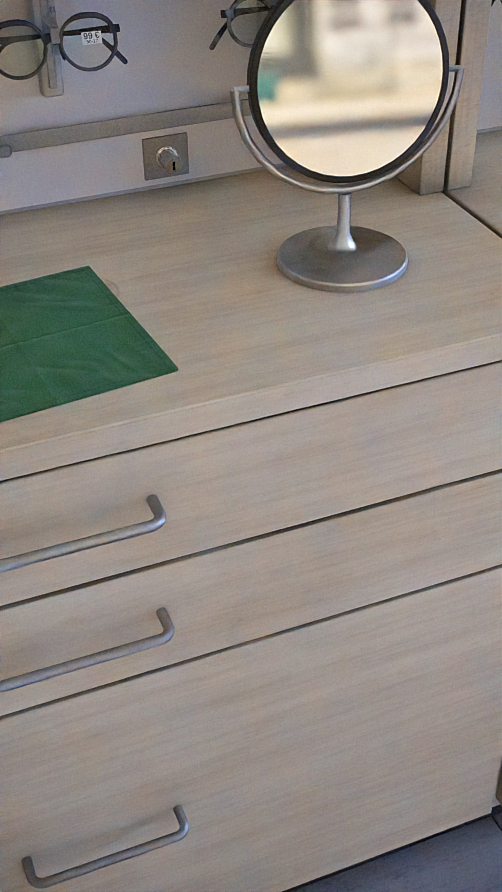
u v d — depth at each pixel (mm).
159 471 903
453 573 1121
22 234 1118
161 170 1190
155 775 1122
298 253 1054
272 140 963
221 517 958
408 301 1000
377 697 1190
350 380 919
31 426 852
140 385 896
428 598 1128
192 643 1033
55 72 1073
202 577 990
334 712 1176
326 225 1127
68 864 1150
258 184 1210
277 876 1315
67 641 971
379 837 1353
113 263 1066
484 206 1158
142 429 867
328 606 1076
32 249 1091
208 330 964
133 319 979
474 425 1012
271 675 1102
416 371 941
